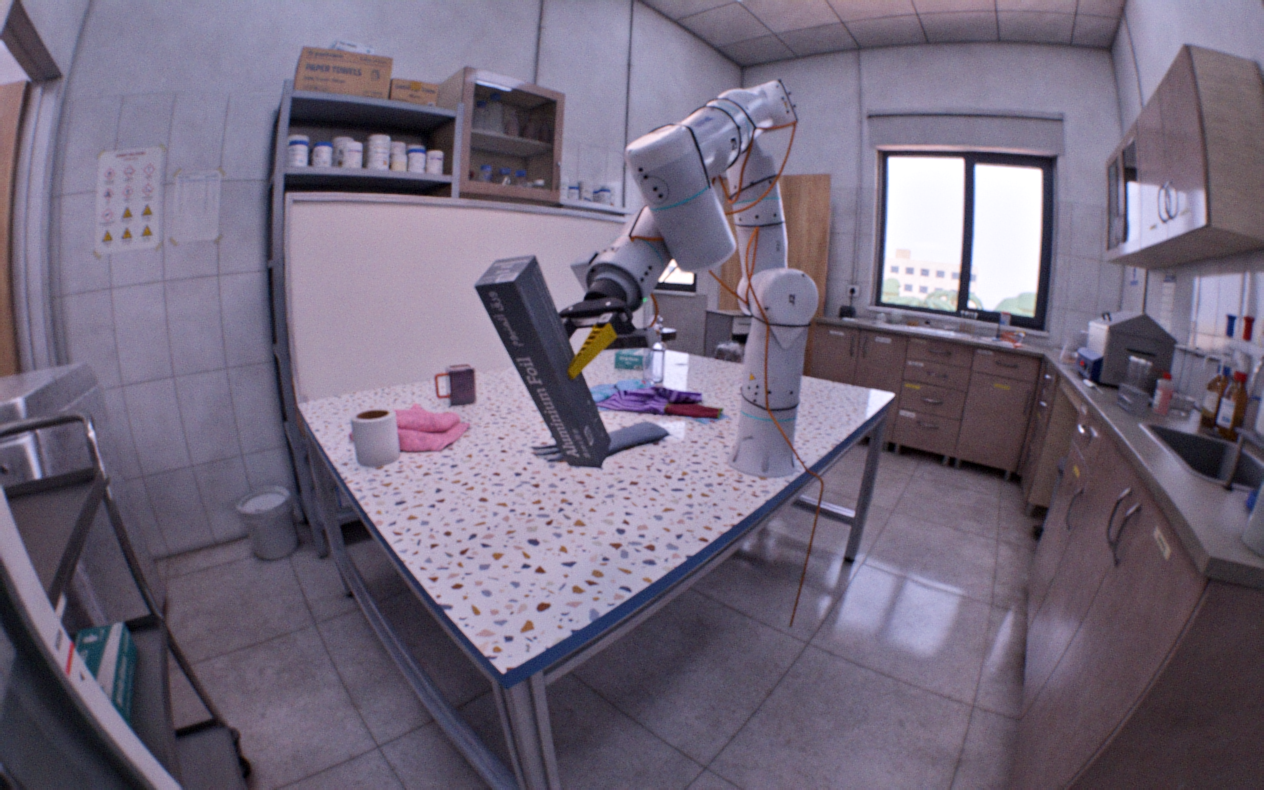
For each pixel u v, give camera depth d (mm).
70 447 634
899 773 807
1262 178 450
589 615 517
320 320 1270
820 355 3287
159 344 1241
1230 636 226
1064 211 2353
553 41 2351
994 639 1217
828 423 1282
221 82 1171
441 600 515
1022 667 1054
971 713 939
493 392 1483
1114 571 622
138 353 1171
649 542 685
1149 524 524
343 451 930
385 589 1491
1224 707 197
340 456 903
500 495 806
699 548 671
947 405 2706
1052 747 523
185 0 883
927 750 856
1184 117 663
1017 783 572
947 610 1420
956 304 3151
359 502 728
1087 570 788
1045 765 504
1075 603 787
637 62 2884
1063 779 405
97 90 741
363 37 1573
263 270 1549
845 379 3182
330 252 1250
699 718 1068
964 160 2871
